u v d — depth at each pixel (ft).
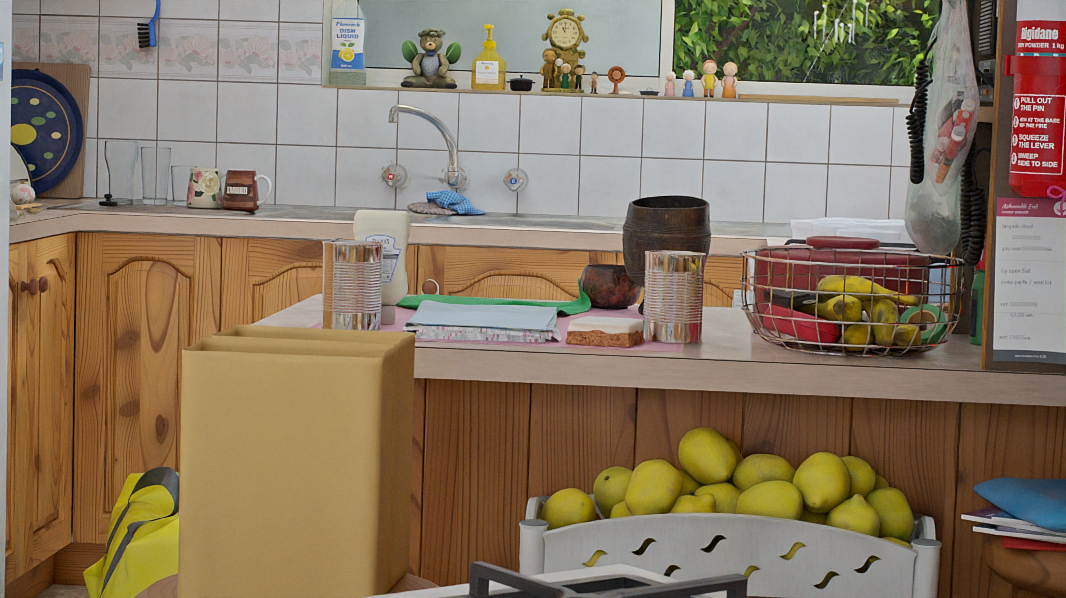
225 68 18.610
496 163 18.476
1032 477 9.299
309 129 18.592
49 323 16.244
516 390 9.462
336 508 6.807
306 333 7.542
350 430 6.779
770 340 8.945
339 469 6.796
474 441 9.497
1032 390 8.504
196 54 18.622
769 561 8.649
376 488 6.804
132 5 18.634
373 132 18.545
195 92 18.650
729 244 16.324
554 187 18.450
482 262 16.559
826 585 8.718
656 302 9.060
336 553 6.819
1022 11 8.179
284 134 18.614
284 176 18.644
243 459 6.810
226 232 16.651
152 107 18.694
